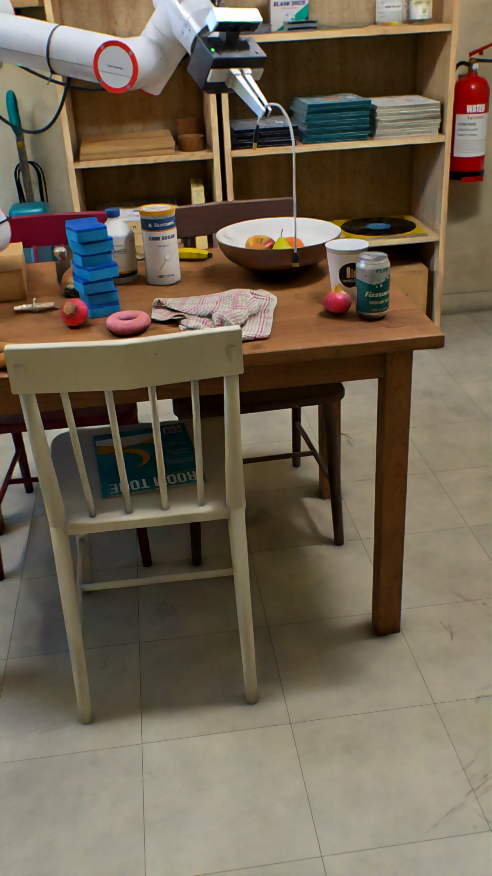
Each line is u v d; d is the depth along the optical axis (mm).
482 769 1593
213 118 2939
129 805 1560
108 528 1600
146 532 2182
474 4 3250
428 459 2652
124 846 1485
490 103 3429
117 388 1388
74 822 1534
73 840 1500
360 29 2873
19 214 3149
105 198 3376
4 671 1894
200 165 3366
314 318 1671
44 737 1716
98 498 1667
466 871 1411
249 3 3123
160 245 1871
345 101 3002
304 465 2657
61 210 3401
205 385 1606
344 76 3283
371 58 3266
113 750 1677
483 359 3339
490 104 3431
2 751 1689
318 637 1943
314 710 1745
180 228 2251
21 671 1891
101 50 1336
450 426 2844
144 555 2201
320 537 2300
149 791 1586
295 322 1656
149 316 1731
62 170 3331
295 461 2633
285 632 1963
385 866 1426
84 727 1735
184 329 1622
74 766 1647
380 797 1549
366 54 3257
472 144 3327
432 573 2134
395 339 1553
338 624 1979
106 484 1704
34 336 1658
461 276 3758
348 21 3195
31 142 3269
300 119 3099
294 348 1535
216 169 3019
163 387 1597
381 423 1701
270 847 1469
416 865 1425
